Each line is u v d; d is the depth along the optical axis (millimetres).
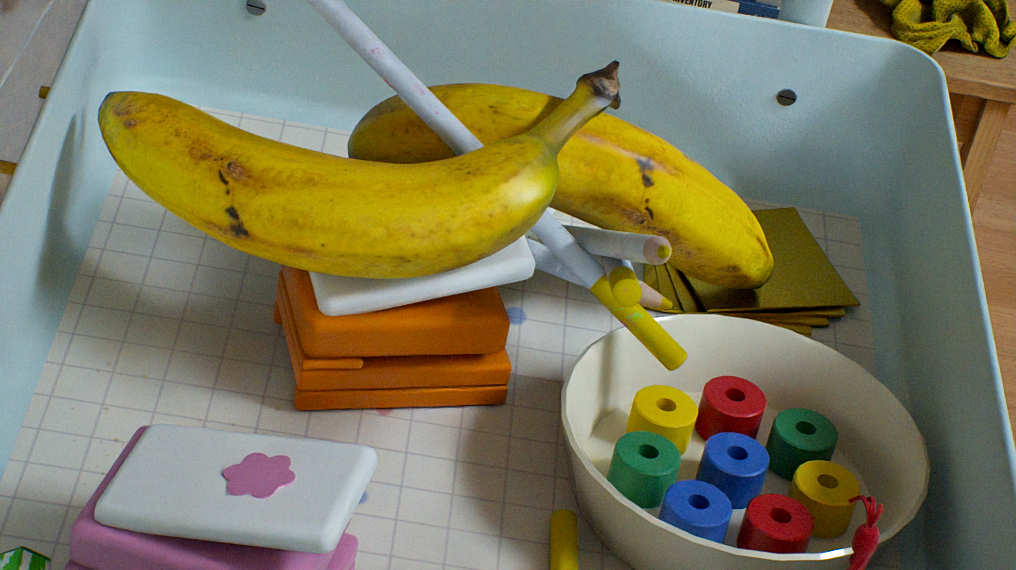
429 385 726
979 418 681
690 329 744
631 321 717
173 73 857
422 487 702
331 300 703
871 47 831
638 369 740
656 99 850
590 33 835
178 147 712
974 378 694
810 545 701
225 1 837
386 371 719
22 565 626
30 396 708
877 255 844
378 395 724
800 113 850
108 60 815
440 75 850
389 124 739
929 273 776
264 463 623
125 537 614
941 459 718
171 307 754
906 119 840
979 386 687
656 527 660
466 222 683
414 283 706
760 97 847
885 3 1954
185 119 722
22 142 1761
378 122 741
